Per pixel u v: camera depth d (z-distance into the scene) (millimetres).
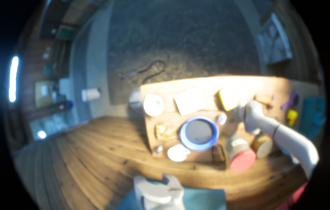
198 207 149
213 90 377
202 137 430
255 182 187
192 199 184
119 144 756
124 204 170
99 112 2167
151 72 1420
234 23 777
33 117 1089
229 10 716
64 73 2717
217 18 858
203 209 137
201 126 422
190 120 430
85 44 2057
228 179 286
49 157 314
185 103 409
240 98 336
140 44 1384
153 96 427
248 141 344
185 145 477
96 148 662
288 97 196
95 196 216
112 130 1101
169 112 472
